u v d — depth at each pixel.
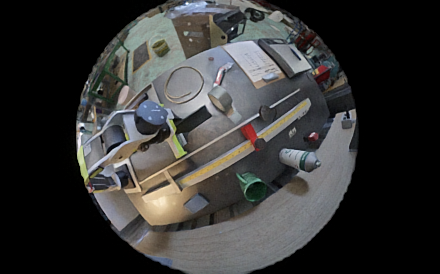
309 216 0.099
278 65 0.368
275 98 0.361
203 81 0.359
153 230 0.362
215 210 0.343
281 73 0.363
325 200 0.091
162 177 0.349
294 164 0.250
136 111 0.117
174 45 1.325
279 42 0.322
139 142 0.137
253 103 0.360
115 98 1.290
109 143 0.094
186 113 0.358
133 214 0.419
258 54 0.367
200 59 0.368
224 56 0.369
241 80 0.363
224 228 0.247
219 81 0.343
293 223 0.123
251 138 0.305
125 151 0.118
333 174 0.128
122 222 0.230
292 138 0.354
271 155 0.352
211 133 0.355
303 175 0.262
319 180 0.175
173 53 1.314
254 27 1.360
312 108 0.360
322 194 0.120
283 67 0.346
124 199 0.440
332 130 0.274
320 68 0.309
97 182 0.098
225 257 0.106
